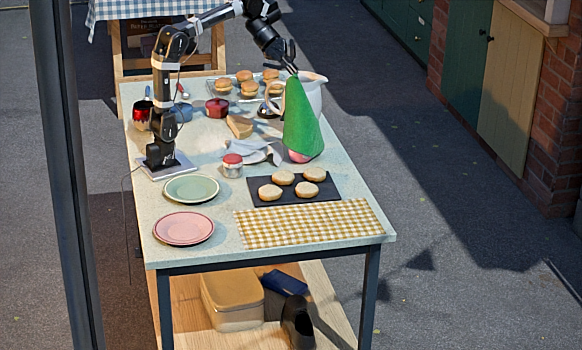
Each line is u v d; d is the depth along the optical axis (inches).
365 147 175.92
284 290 115.88
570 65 139.96
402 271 138.46
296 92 103.15
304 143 104.43
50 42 31.17
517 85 157.51
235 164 102.09
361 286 134.62
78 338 38.31
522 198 159.95
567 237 148.57
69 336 121.38
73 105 32.90
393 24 226.68
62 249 35.95
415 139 179.87
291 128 104.62
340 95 198.22
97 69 207.81
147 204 97.26
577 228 148.51
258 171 104.78
